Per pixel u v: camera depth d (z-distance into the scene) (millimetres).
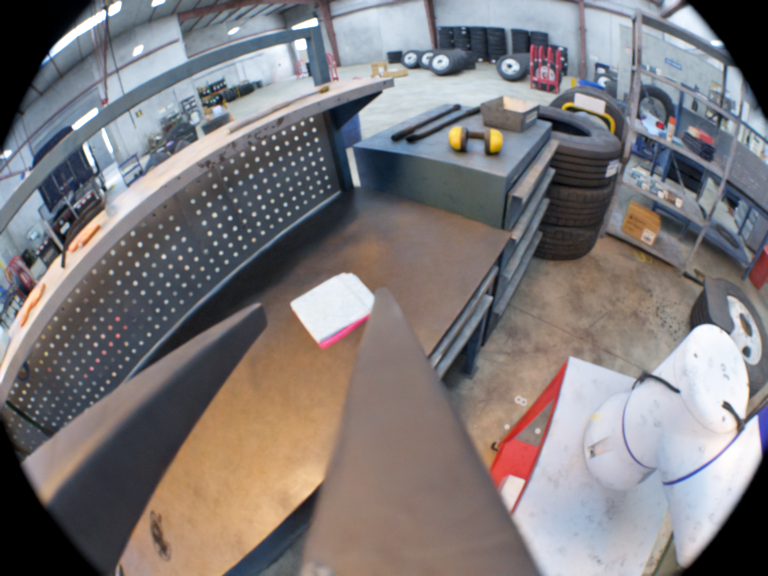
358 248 828
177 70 412
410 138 973
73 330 417
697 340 199
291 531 787
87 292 444
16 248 5092
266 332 664
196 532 326
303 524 811
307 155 893
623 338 1354
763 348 622
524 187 839
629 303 1504
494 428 1200
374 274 749
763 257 988
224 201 726
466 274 709
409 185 1009
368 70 12525
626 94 3785
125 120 9206
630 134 1279
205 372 71
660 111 3390
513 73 7069
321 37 659
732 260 1483
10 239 4505
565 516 308
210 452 459
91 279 449
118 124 8940
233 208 760
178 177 377
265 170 794
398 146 976
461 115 1143
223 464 442
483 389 1346
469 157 855
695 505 107
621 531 242
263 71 19450
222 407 533
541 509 331
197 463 439
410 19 13287
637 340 1318
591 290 1635
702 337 199
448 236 815
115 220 317
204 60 452
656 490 265
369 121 4595
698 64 1945
